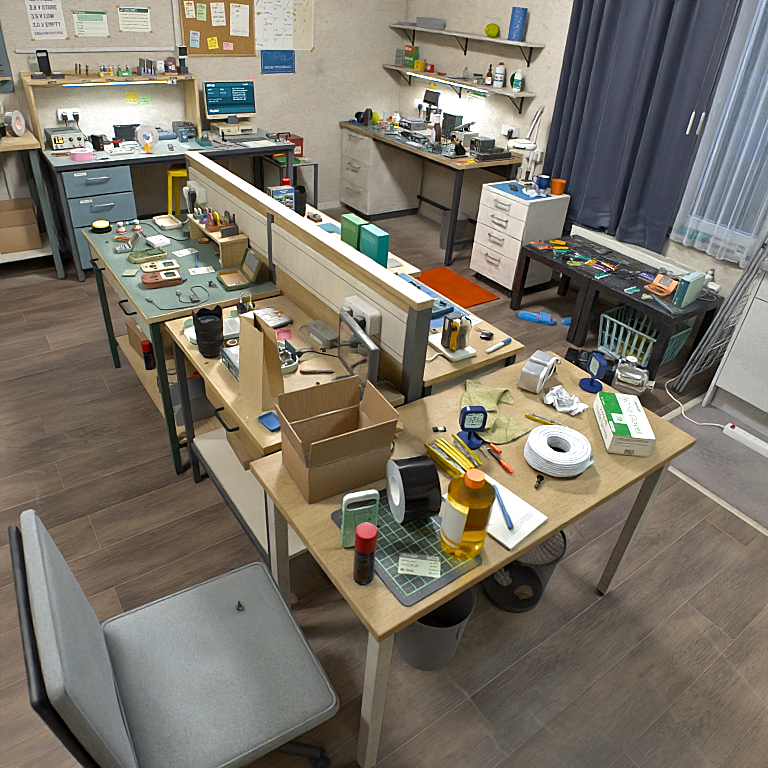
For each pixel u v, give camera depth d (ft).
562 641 6.393
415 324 5.369
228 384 5.748
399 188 17.324
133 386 9.743
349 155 17.001
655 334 12.685
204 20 13.488
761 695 5.974
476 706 5.732
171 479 8.028
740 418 10.162
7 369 9.881
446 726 5.550
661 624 6.645
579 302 11.582
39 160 12.980
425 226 17.379
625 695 5.911
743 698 5.939
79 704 2.880
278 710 4.112
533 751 5.401
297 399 4.710
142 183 14.569
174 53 13.503
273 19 14.399
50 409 9.079
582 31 11.763
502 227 13.054
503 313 12.971
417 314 5.309
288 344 6.155
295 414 4.753
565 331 12.480
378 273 5.711
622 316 12.145
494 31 13.693
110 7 12.302
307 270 6.797
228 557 7.021
